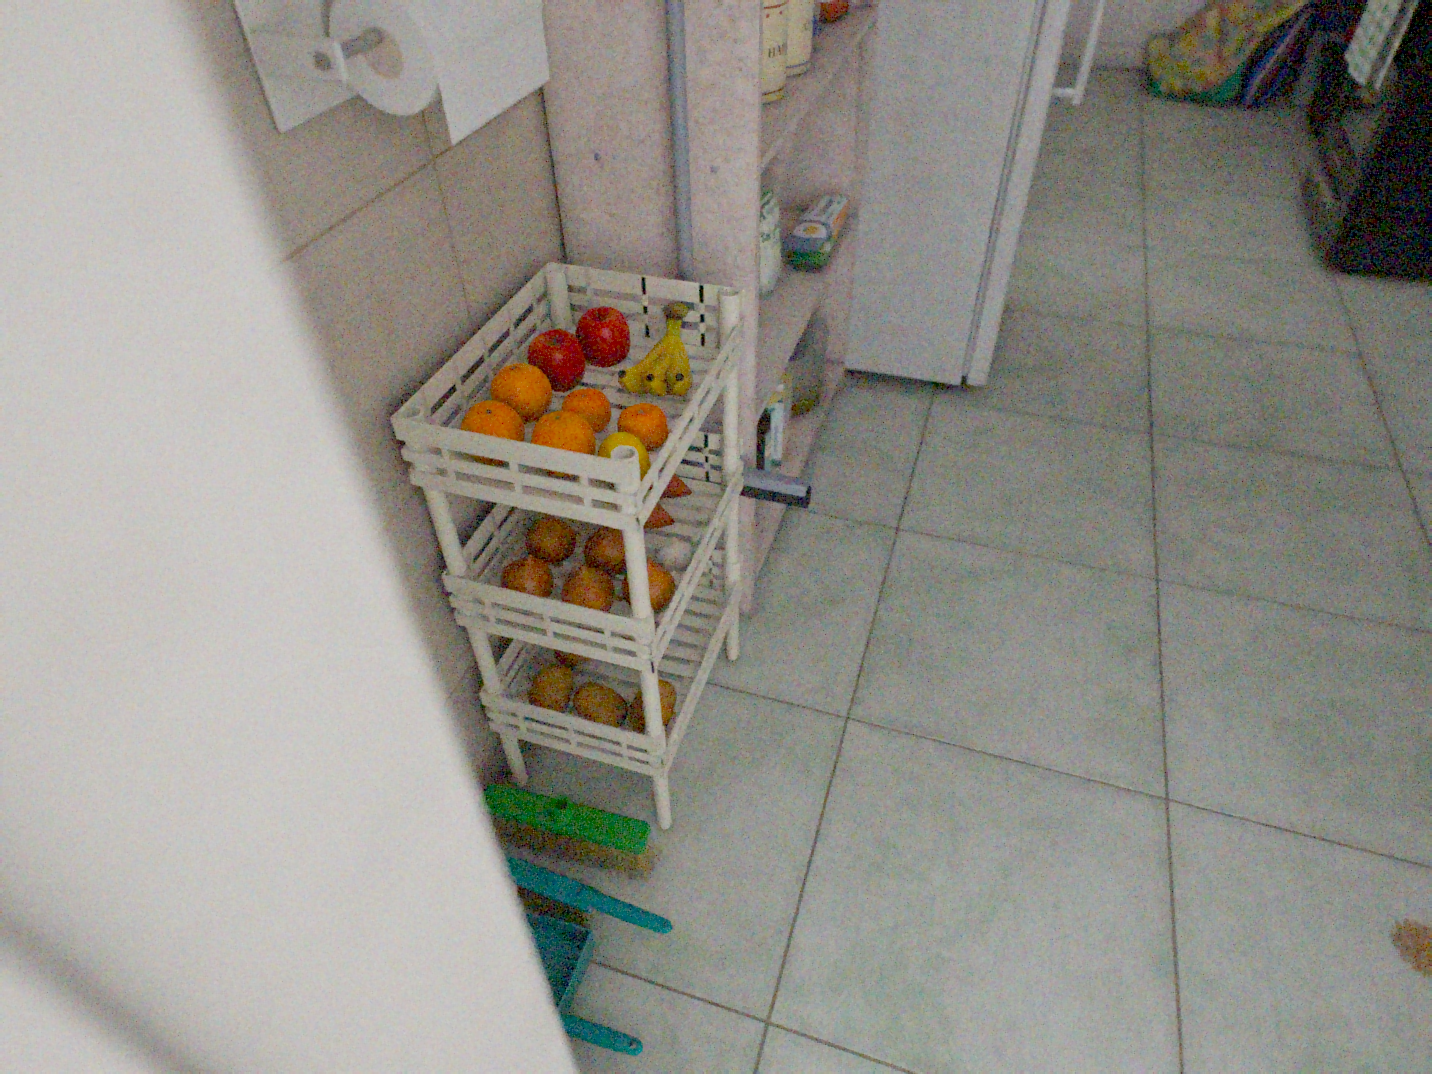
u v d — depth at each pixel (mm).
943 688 1646
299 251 856
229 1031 188
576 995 1267
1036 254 2922
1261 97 3819
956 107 1889
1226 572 1851
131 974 160
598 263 1354
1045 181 3355
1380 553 1884
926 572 1867
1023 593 1818
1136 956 1294
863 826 1447
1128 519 1976
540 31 953
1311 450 2141
